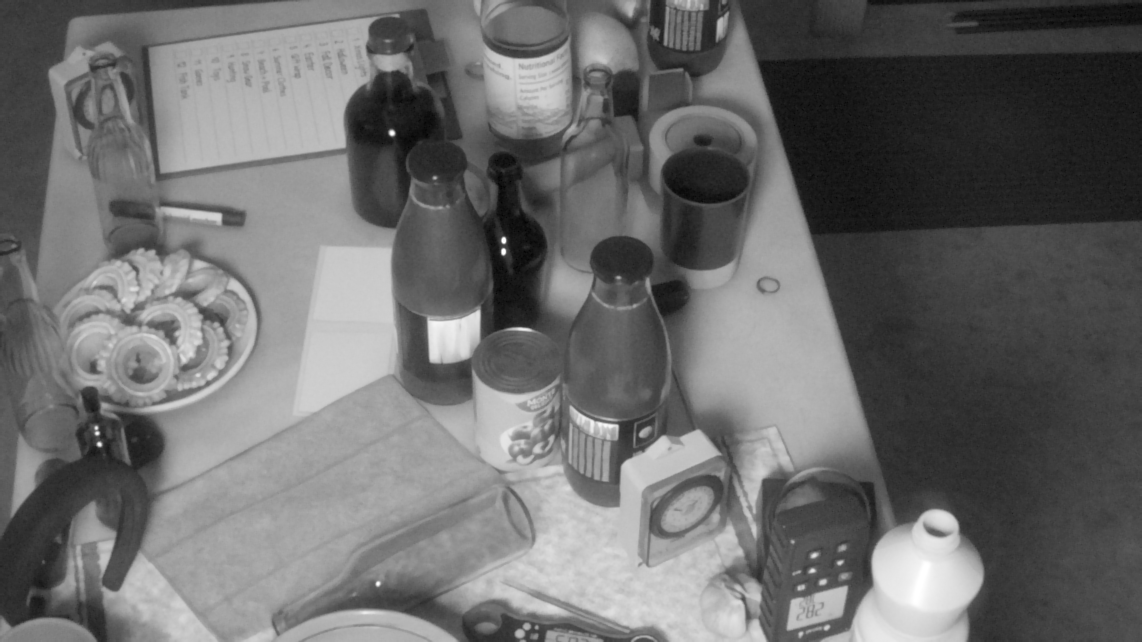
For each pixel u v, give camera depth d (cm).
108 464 146.5
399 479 163.6
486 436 163.0
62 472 144.0
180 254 176.7
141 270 176.4
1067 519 256.1
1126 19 337.9
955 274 290.2
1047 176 306.4
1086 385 273.9
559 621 150.9
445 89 201.8
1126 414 269.9
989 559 251.2
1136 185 305.1
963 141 312.3
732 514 161.3
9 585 140.9
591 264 145.8
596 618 152.2
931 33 333.9
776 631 141.5
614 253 146.3
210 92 201.1
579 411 153.8
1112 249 294.6
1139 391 273.1
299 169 192.9
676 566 157.3
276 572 155.9
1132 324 282.9
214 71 203.6
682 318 178.4
